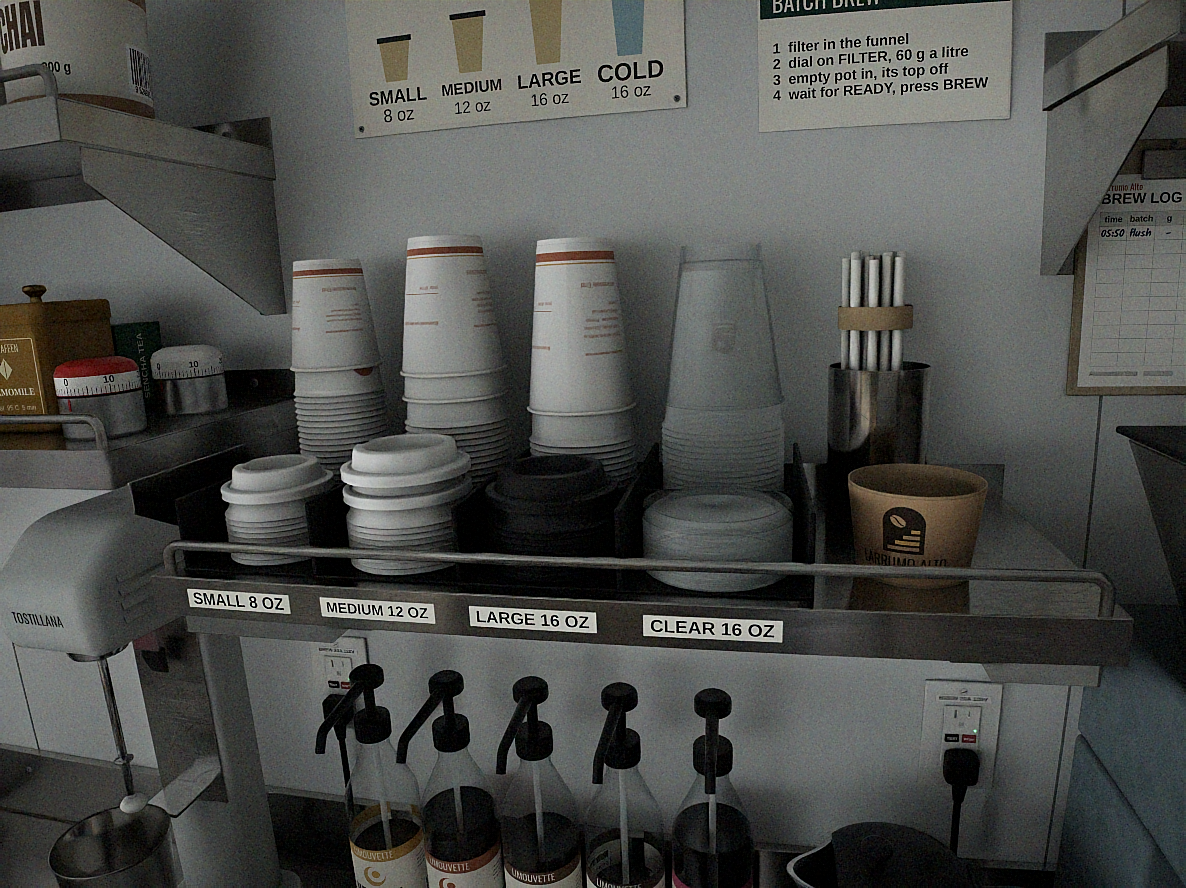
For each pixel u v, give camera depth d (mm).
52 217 792
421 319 604
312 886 858
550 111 660
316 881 866
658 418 701
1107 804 548
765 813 764
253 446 706
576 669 773
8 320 602
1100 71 478
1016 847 716
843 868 574
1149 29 412
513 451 738
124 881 620
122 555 609
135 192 561
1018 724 691
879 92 603
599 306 584
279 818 884
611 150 660
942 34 585
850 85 607
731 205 649
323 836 876
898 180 618
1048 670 523
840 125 615
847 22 597
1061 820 701
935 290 629
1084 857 583
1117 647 417
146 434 593
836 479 585
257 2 696
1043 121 585
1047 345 620
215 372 690
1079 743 605
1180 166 562
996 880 714
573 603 481
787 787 753
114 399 579
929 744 707
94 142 517
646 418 704
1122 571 644
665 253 669
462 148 686
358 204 718
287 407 753
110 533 609
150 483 580
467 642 793
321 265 623
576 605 481
